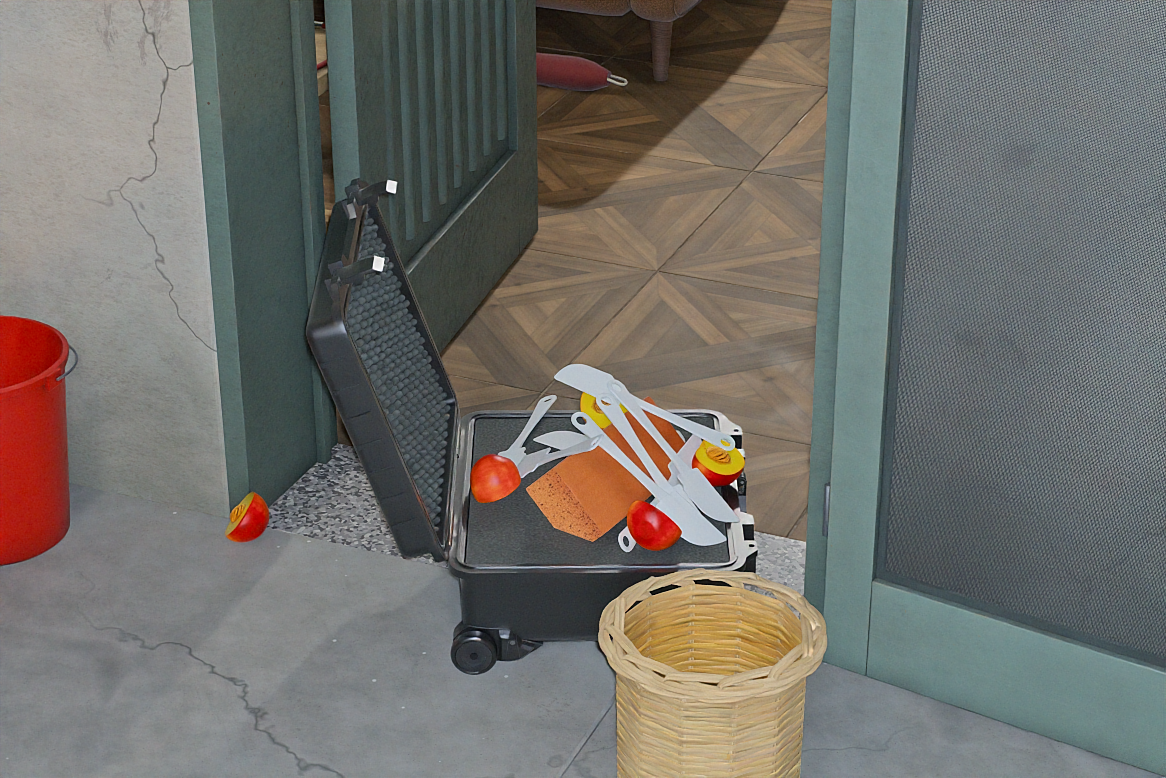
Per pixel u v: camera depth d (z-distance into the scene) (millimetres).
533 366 3681
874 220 2644
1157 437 2666
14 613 3061
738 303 3882
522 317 3837
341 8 3160
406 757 2784
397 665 2954
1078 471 2640
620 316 3839
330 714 2861
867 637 2883
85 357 3249
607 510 2939
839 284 2742
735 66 4890
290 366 3281
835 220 2709
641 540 2886
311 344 2746
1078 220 2593
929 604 2812
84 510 3293
